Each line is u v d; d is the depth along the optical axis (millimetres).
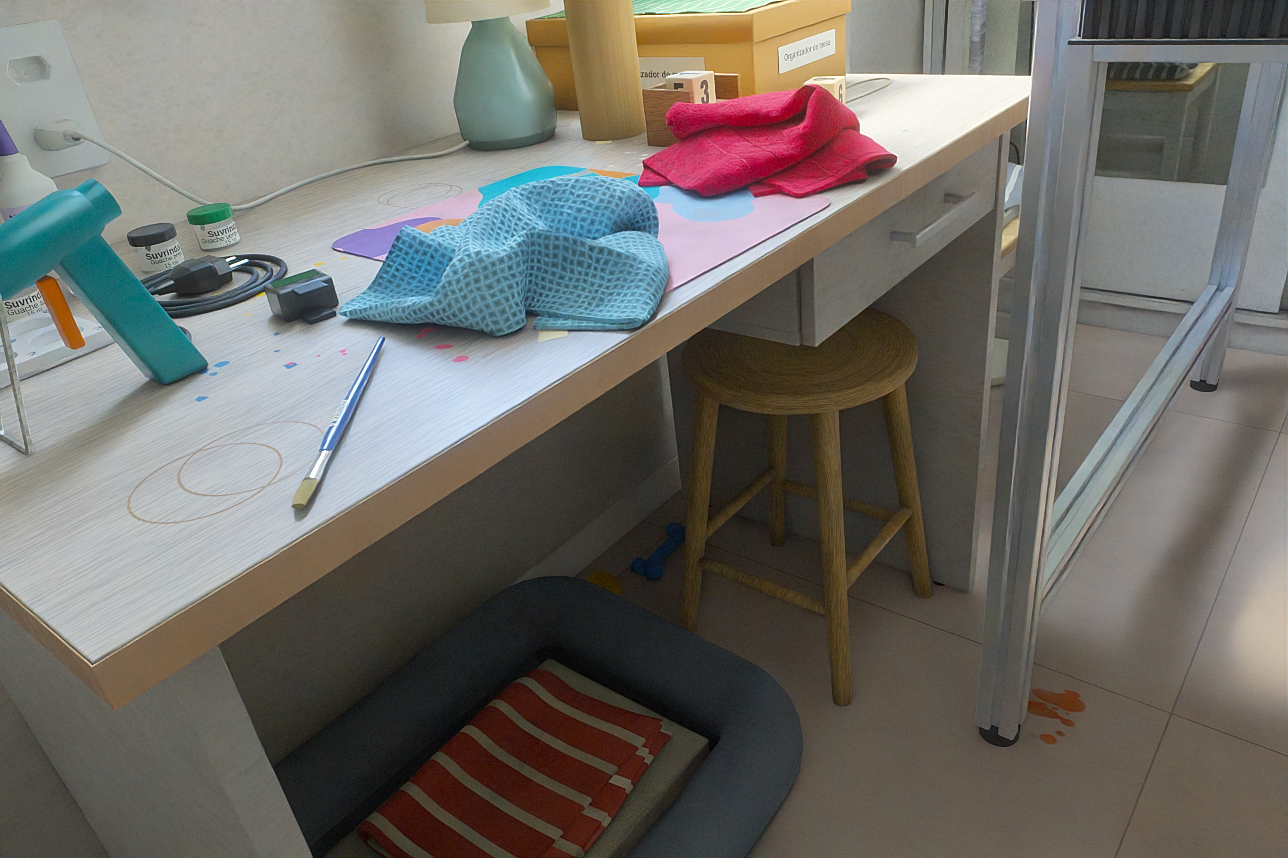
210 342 622
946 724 1210
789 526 1585
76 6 817
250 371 572
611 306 578
